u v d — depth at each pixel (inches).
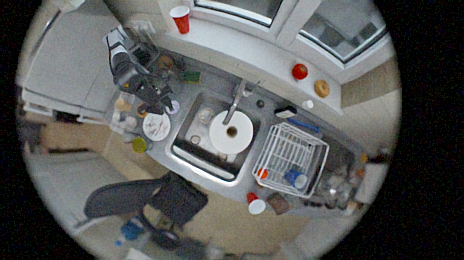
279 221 41.29
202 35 18.74
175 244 26.80
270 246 35.65
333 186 13.05
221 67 23.90
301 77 14.44
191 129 30.09
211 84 26.06
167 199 33.67
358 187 14.60
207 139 29.24
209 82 26.21
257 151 21.86
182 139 29.18
